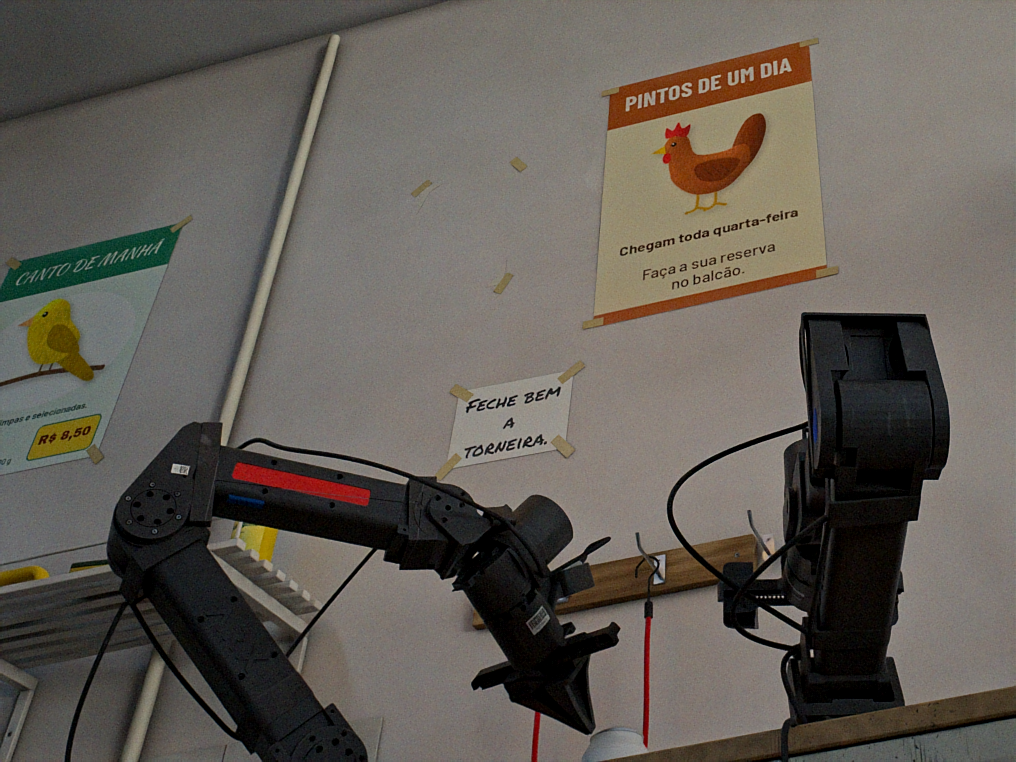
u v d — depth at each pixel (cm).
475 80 287.0
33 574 204.2
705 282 230.1
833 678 98.0
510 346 232.9
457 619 199.3
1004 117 236.7
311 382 240.4
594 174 256.6
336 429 231.2
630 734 130.8
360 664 198.8
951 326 209.9
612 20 287.8
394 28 308.9
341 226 267.0
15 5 303.9
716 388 214.5
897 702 97.8
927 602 180.8
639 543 187.3
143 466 238.1
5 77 319.0
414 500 126.3
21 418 255.2
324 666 200.2
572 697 126.5
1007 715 78.0
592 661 188.7
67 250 286.6
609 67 277.3
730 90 261.7
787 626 184.1
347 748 108.5
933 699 171.9
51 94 323.7
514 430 220.0
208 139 299.9
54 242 290.1
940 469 88.9
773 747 80.7
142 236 282.6
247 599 194.0
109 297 272.1
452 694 191.3
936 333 209.8
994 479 190.2
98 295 273.5
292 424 234.9
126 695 206.6
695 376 217.3
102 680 209.7
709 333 222.5
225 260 270.0
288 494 121.8
